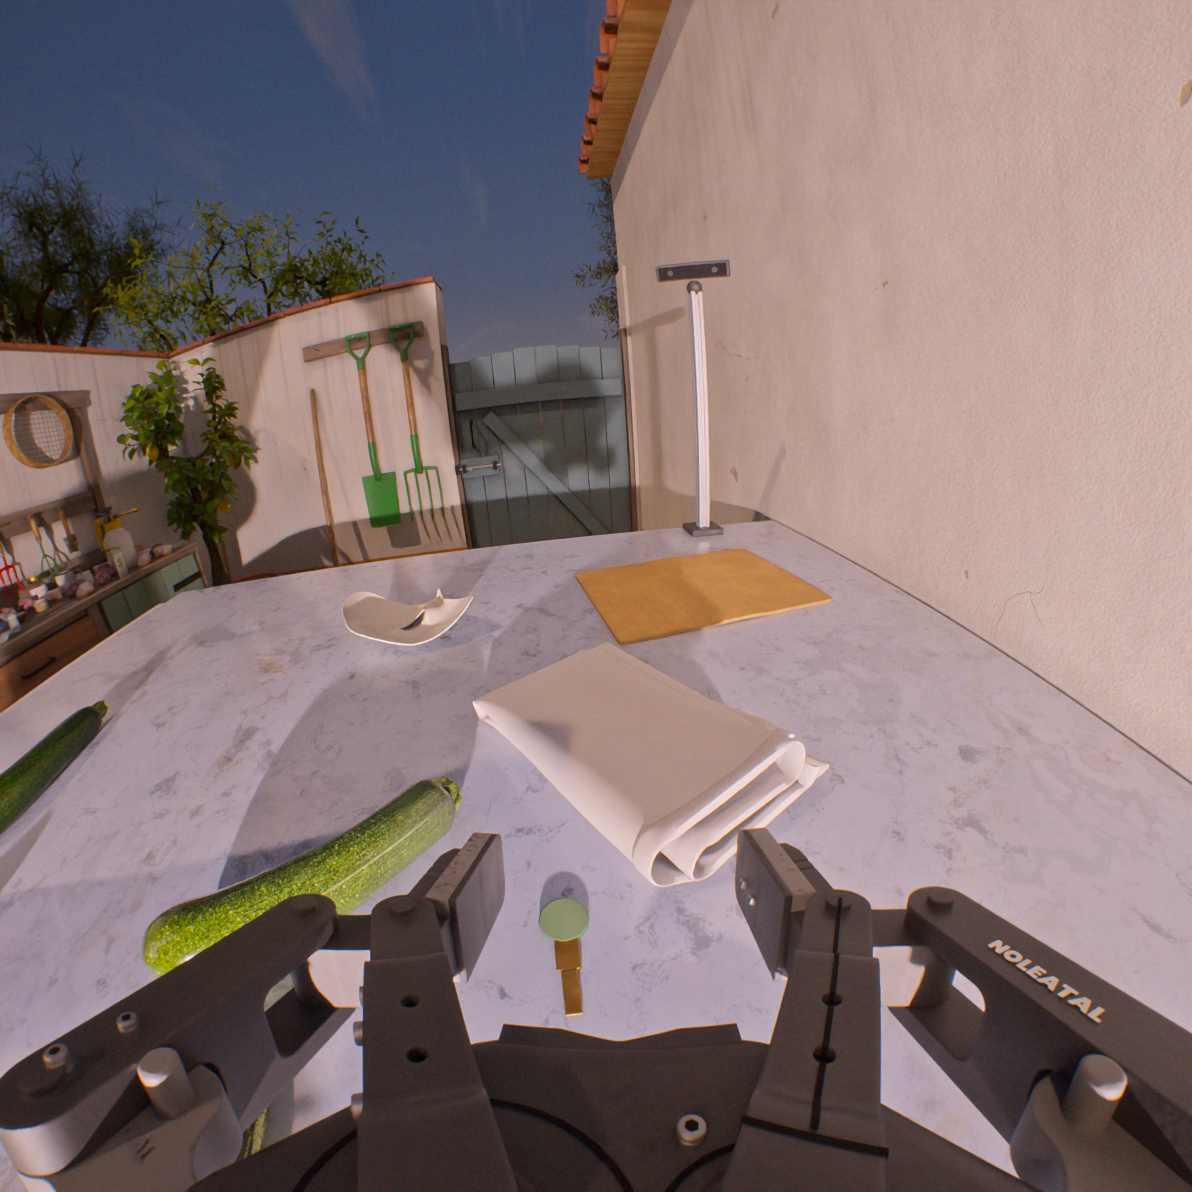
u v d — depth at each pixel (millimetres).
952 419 418
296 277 3410
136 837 215
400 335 1947
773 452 907
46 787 236
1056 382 269
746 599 516
